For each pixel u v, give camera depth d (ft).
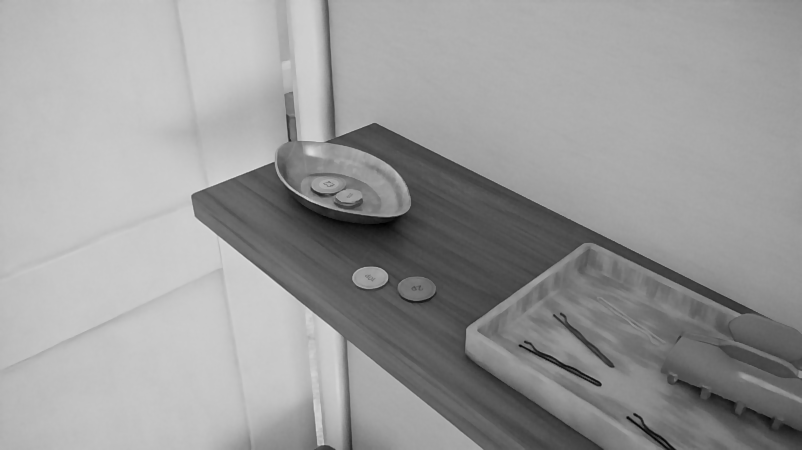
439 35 1.931
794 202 1.387
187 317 2.740
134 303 2.511
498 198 1.902
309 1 2.203
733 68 1.376
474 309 1.531
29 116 2.034
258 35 2.401
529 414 1.293
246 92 2.463
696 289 1.589
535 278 1.508
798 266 1.430
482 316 1.408
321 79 2.344
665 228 1.629
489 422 1.278
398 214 1.702
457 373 1.376
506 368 1.325
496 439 1.272
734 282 1.550
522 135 1.845
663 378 1.344
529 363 1.376
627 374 1.352
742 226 1.487
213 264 2.682
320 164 1.994
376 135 2.204
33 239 2.193
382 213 1.797
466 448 2.640
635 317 1.486
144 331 2.628
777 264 1.461
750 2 1.307
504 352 1.321
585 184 1.753
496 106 1.874
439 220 1.814
